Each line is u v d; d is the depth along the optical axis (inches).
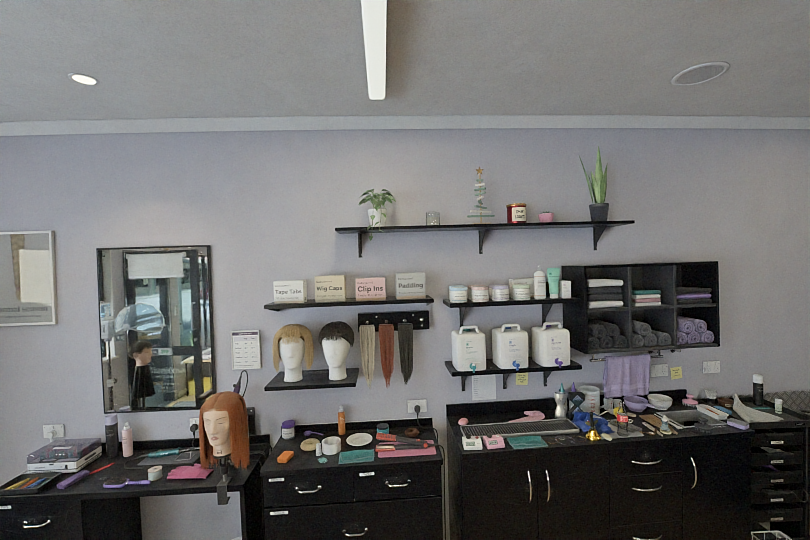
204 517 82.97
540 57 60.46
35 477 69.98
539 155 87.38
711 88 73.06
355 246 84.71
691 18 51.02
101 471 72.65
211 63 58.94
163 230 81.88
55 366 80.57
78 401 80.96
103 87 64.96
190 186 82.19
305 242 83.96
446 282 86.17
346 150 84.40
